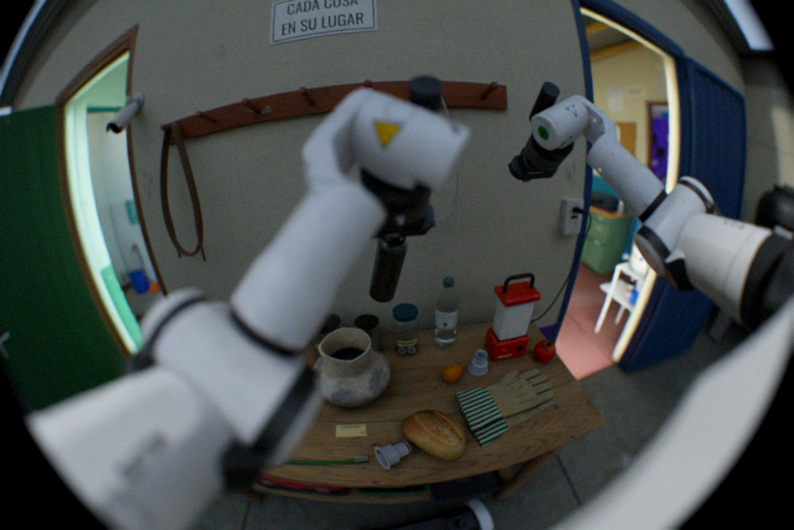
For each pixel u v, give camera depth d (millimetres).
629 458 528
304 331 170
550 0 525
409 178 235
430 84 234
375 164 247
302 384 143
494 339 632
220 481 69
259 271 168
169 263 726
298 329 166
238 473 79
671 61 629
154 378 87
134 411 56
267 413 112
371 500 604
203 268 738
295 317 163
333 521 573
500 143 670
